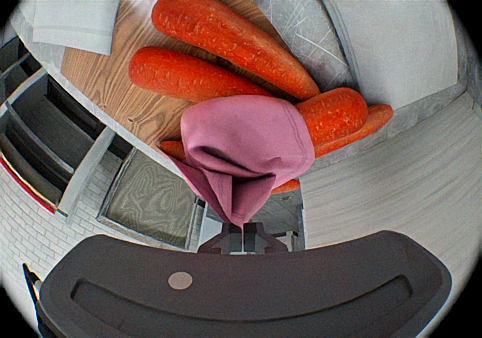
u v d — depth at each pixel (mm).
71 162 1098
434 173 110
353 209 191
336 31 94
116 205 982
